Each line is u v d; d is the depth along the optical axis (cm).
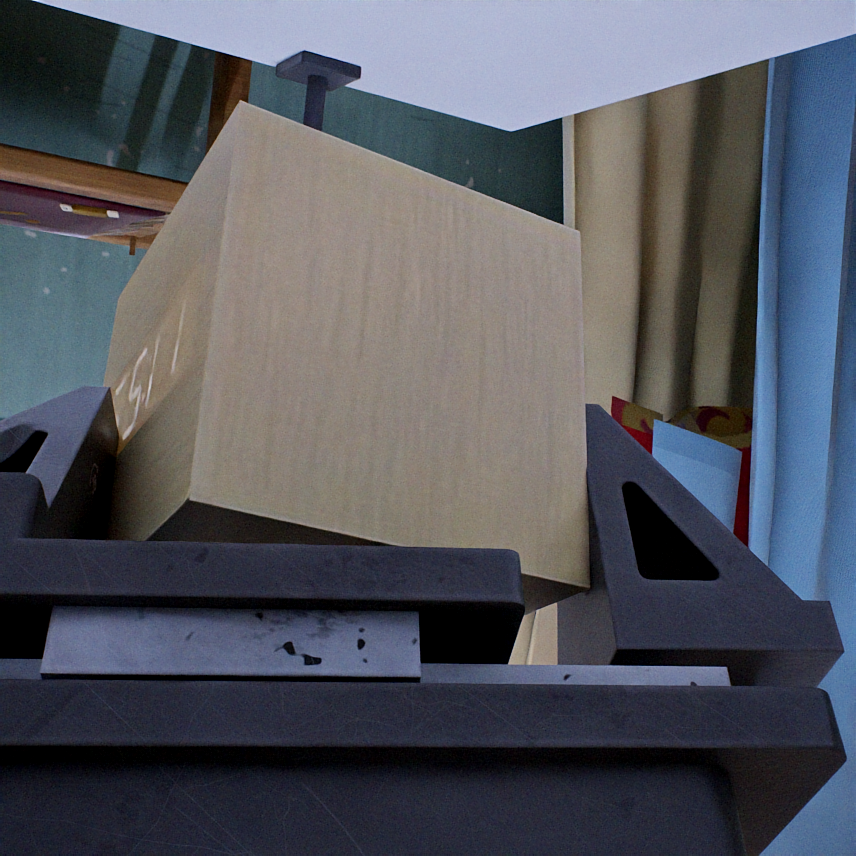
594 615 16.6
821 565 132.8
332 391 15.6
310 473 14.9
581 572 16.6
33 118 184.6
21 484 13.0
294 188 16.5
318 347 15.7
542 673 13.1
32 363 186.8
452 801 11.6
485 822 11.5
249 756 11.5
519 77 102.7
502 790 11.7
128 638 12.2
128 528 16.3
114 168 137.4
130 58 192.4
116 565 12.5
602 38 90.6
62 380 189.6
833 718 12.3
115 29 190.8
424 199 17.7
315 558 12.8
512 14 87.4
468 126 229.8
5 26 181.4
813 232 130.8
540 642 159.8
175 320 16.9
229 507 14.2
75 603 12.4
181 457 14.7
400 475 15.6
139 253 195.3
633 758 12.0
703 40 88.8
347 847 11.2
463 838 11.3
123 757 11.4
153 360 17.6
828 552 138.1
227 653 12.2
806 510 131.9
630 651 15.4
